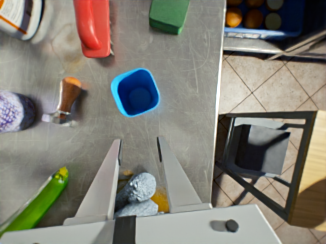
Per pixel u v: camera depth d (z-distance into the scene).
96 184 0.140
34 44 0.346
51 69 0.351
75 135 0.363
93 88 0.358
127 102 0.342
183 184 0.139
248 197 1.343
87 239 0.084
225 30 0.932
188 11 0.356
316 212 0.586
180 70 0.363
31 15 0.318
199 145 0.377
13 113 0.300
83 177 0.370
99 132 0.365
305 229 1.384
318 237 1.395
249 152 1.058
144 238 0.084
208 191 0.385
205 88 0.369
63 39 0.348
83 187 0.371
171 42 0.359
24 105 0.328
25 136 0.358
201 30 0.360
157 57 0.359
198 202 0.124
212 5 0.357
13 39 0.344
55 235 0.086
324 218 0.589
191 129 0.373
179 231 0.086
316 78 1.303
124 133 0.367
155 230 0.087
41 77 0.351
